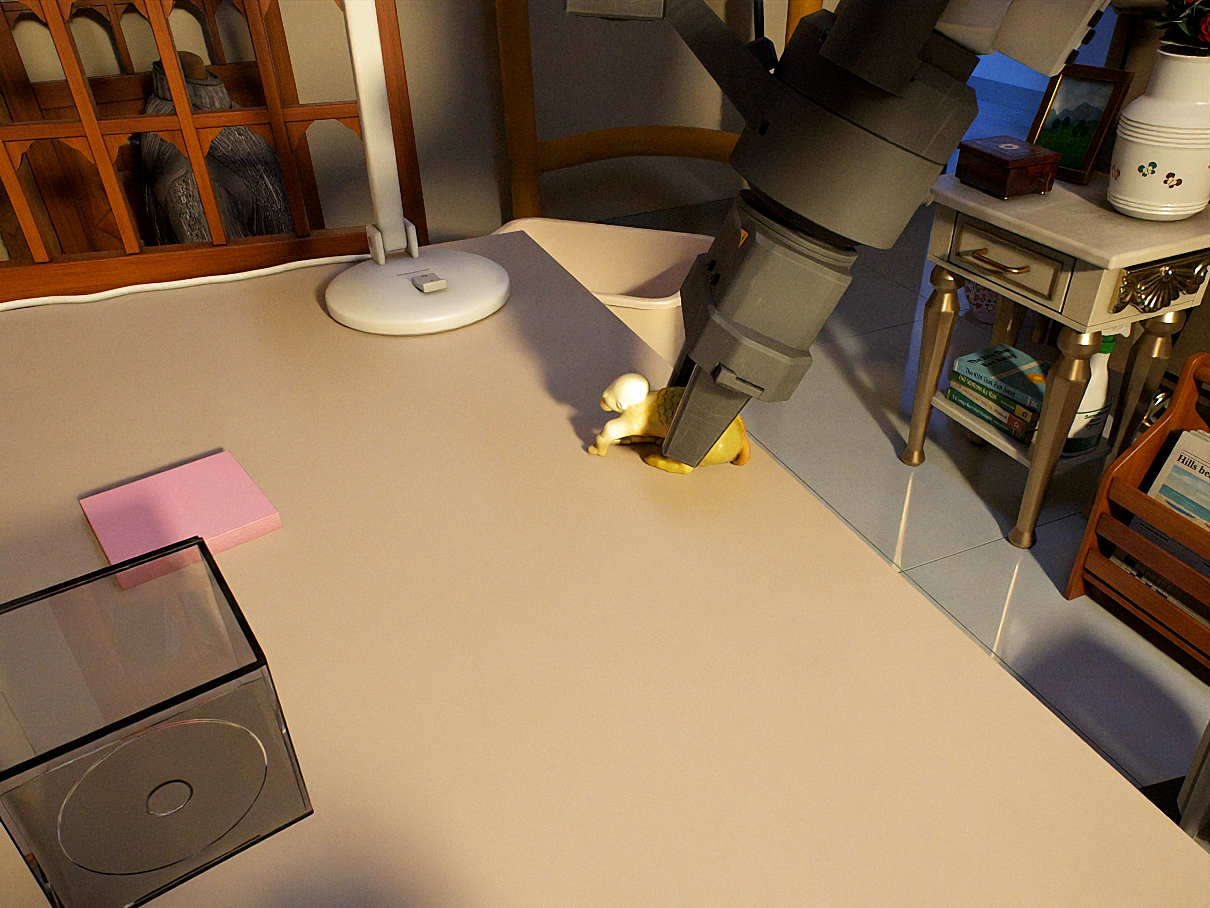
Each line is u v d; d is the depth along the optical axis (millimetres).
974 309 2366
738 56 391
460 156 2594
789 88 391
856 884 299
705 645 390
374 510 479
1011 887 298
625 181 2835
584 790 331
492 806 327
